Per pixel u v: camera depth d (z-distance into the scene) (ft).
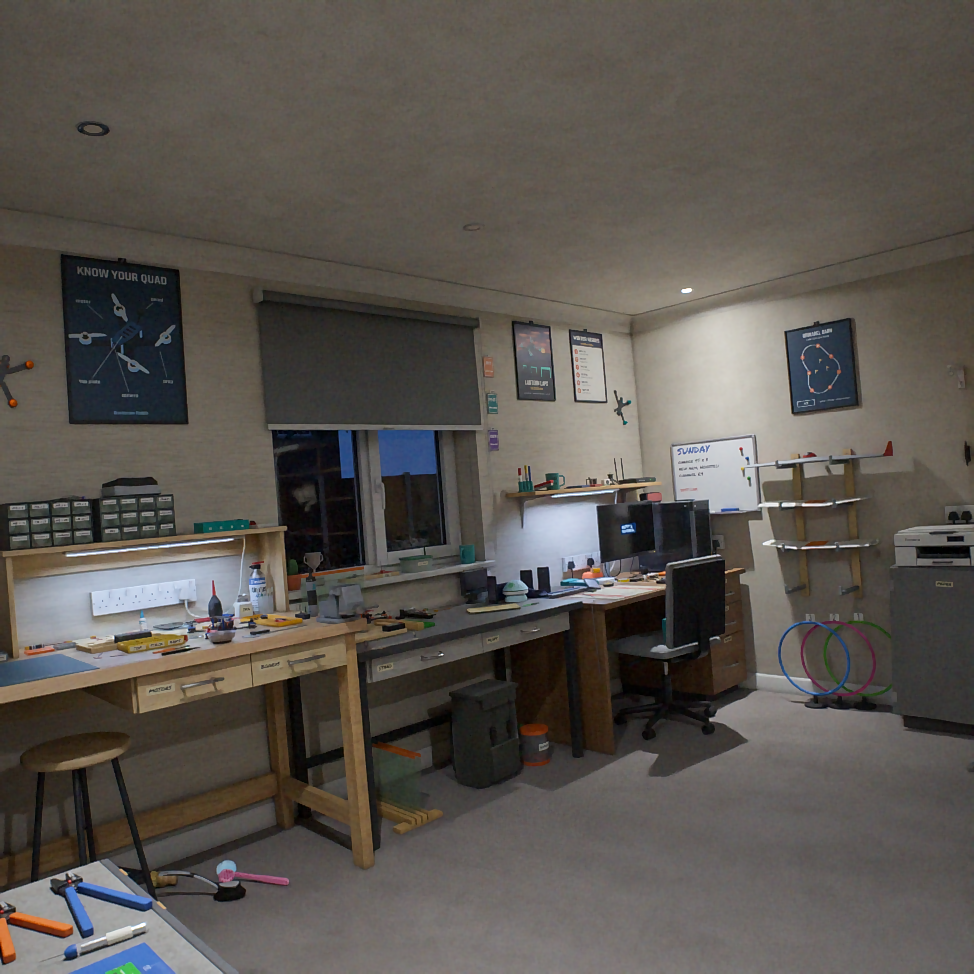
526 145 8.028
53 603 8.753
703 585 12.867
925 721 12.014
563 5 5.665
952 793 9.576
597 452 15.961
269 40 5.804
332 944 7.404
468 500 13.798
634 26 5.996
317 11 5.503
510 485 14.119
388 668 9.701
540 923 7.528
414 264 11.867
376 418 12.056
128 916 3.258
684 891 7.898
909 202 10.521
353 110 7.007
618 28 6.011
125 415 9.447
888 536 13.399
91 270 9.249
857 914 7.140
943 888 7.409
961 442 12.491
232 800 9.884
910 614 11.977
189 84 6.307
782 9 5.862
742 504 15.340
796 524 14.537
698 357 15.924
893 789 9.902
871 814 9.244
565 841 9.312
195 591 9.851
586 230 10.886
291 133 7.341
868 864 8.055
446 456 13.760
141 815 9.087
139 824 9.051
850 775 10.517
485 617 11.328
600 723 12.368
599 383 16.129
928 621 11.788
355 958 7.140
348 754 9.057
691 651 12.978
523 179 8.919
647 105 7.327
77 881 3.555
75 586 8.933
